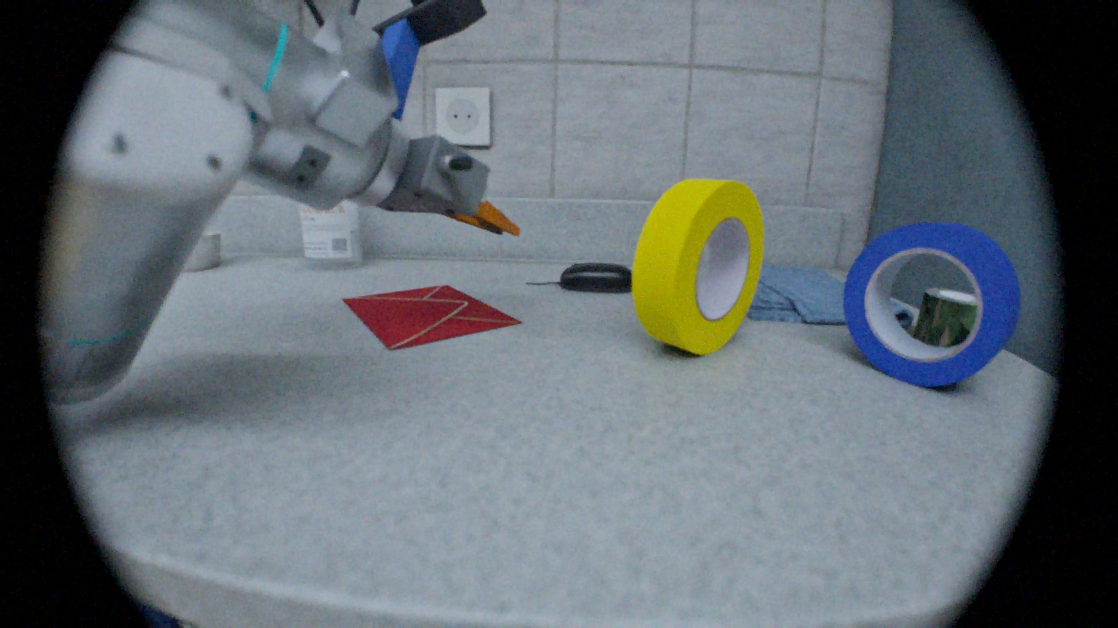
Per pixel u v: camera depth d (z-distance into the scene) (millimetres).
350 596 142
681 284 306
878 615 132
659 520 182
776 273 591
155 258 166
